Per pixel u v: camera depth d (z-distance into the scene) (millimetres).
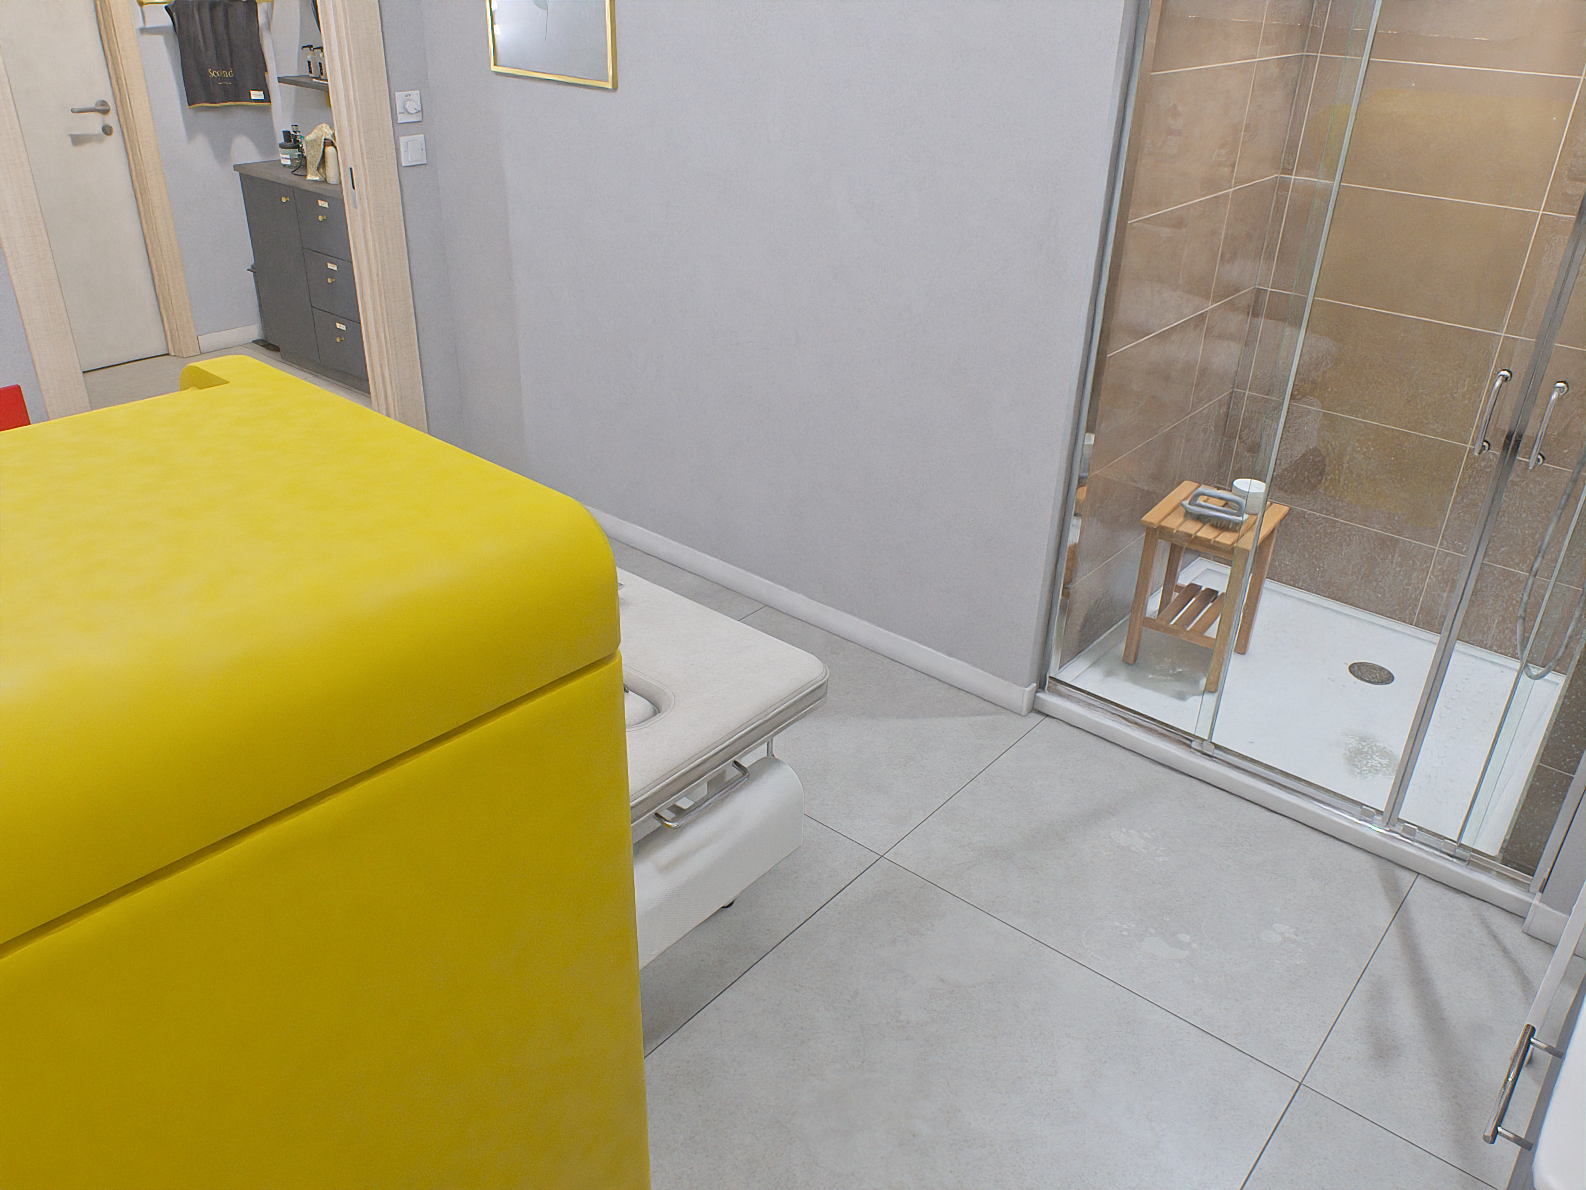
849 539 3311
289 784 878
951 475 3022
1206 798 2860
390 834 962
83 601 876
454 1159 1145
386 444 1159
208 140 5164
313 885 923
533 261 3734
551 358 3841
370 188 3699
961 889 2560
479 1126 1157
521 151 3596
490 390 4102
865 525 3257
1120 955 2409
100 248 5046
